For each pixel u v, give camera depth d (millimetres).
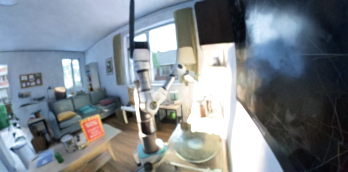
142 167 740
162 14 1902
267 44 91
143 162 774
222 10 316
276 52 76
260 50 113
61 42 2021
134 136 1685
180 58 1419
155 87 2287
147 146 821
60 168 407
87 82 3354
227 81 777
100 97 2643
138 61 541
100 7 1356
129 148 1346
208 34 361
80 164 608
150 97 585
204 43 375
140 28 2181
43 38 1342
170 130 1864
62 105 1567
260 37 106
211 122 836
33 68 1599
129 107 2121
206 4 335
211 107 978
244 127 332
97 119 1003
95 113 1967
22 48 1049
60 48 2372
